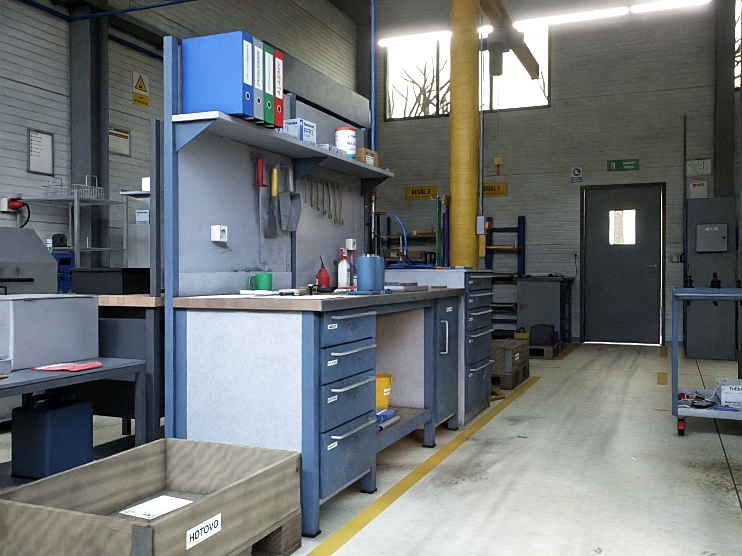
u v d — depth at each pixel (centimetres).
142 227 599.5
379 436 332.1
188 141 283.3
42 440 265.8
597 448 397.2
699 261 799.4
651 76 942.3
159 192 290.8
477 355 476.0
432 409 397.0
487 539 262.7
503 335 974.2
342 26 1031.2
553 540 262.0
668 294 936.7
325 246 414.6
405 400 403.0
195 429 283.7
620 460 372.4
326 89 889.2
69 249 534.0
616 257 965.9
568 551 251.9
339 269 415.6
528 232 1005.0
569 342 973.4
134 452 259.3
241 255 333.0
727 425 458.0
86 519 189.4
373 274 320.1
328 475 271.7
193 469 270.8
